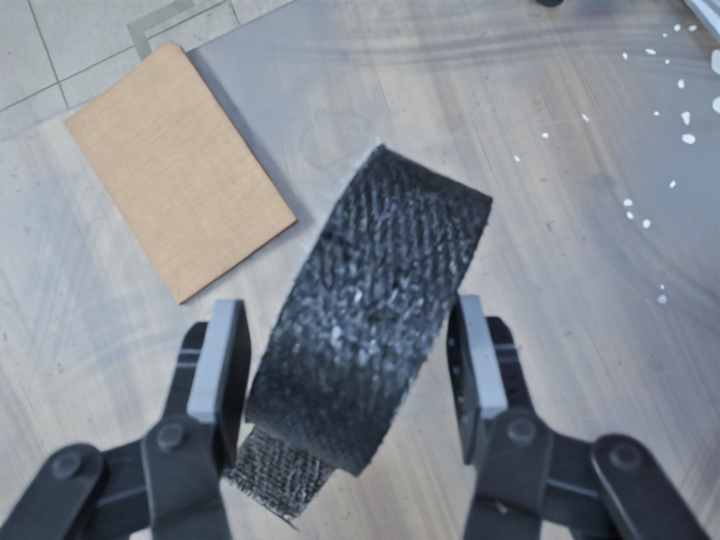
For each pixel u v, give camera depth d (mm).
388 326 134
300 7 314
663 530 104
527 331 288
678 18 289
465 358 135
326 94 309
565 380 284
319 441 150
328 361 138
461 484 286
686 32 288
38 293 321
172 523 101
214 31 1245
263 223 302
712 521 271
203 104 310
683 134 285
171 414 130
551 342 286
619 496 109
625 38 292
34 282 322
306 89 310
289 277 304
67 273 320
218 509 103
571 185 290
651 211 284
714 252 279
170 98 314
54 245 322
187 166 311
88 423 312
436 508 287
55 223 323
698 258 280
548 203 291
